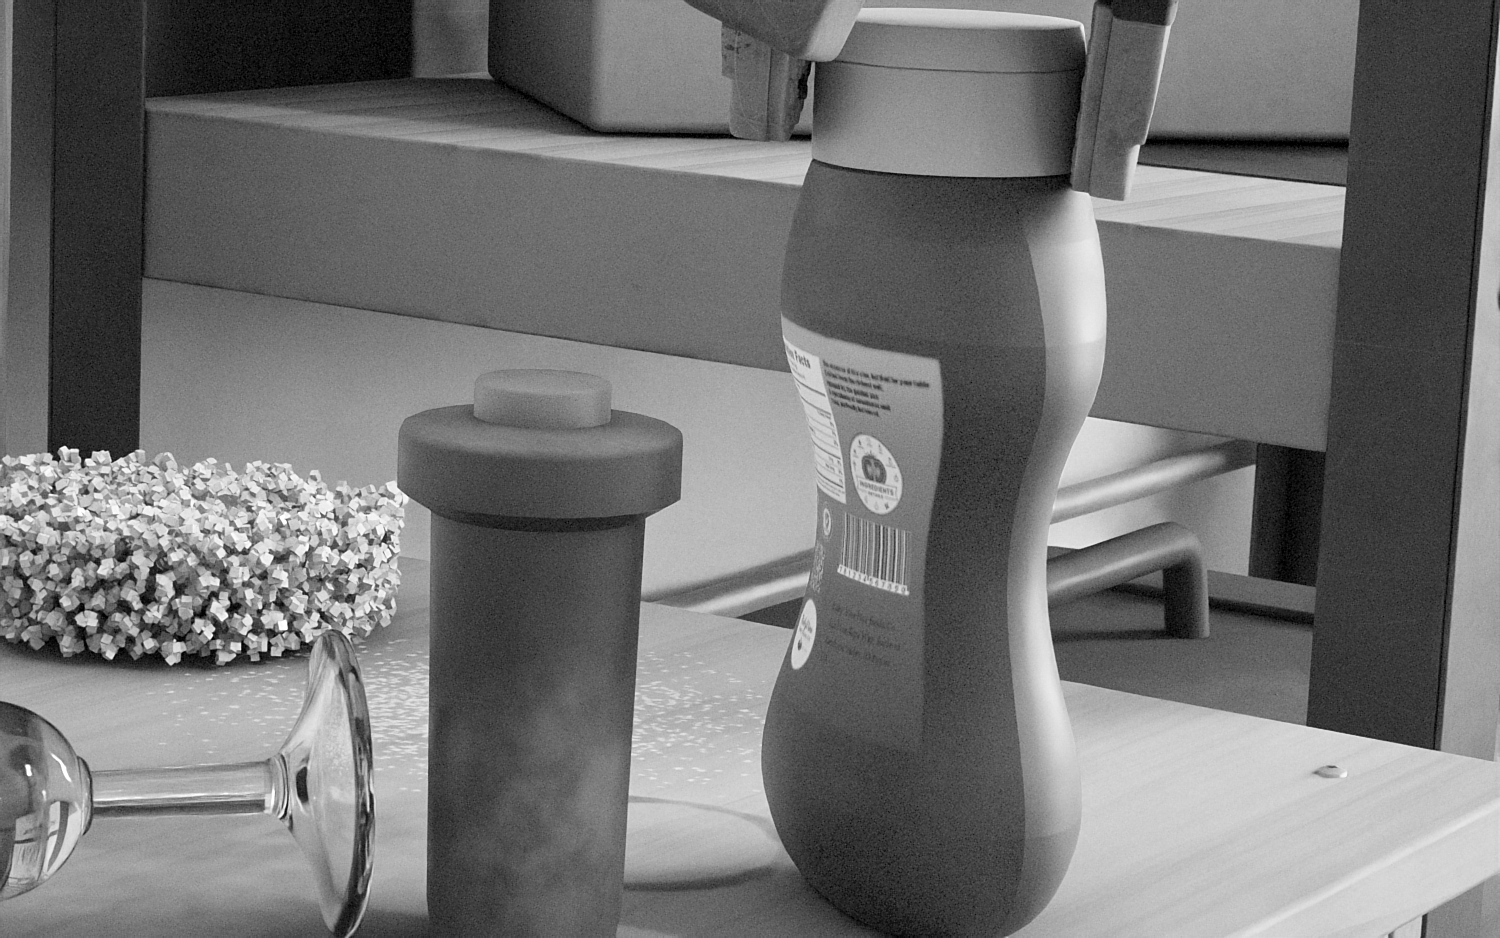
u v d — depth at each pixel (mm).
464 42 1405
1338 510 1020
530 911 743
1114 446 2008
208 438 1411
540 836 740
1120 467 2017
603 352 1612
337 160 1189
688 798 884
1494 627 1033
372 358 1485
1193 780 919
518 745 737
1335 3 1257
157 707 944
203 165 1218
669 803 880
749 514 1724
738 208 1112
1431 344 1000
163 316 1382
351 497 1034
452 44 1399
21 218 1315
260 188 1207
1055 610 1444
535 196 1150
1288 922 821
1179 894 827
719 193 1115
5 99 1187
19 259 1317
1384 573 1015
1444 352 998
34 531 982
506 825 740
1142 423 1051
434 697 748
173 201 1227
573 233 1145
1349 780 926
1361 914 854
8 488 1017
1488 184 988
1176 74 1249
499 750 738
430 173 1170
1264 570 2057
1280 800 905
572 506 722
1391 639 1016
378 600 1013
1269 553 2059
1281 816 892
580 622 734
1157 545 1369
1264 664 1373
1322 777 927
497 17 1365
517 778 738
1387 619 1016
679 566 1682
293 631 995
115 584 987
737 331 1118
